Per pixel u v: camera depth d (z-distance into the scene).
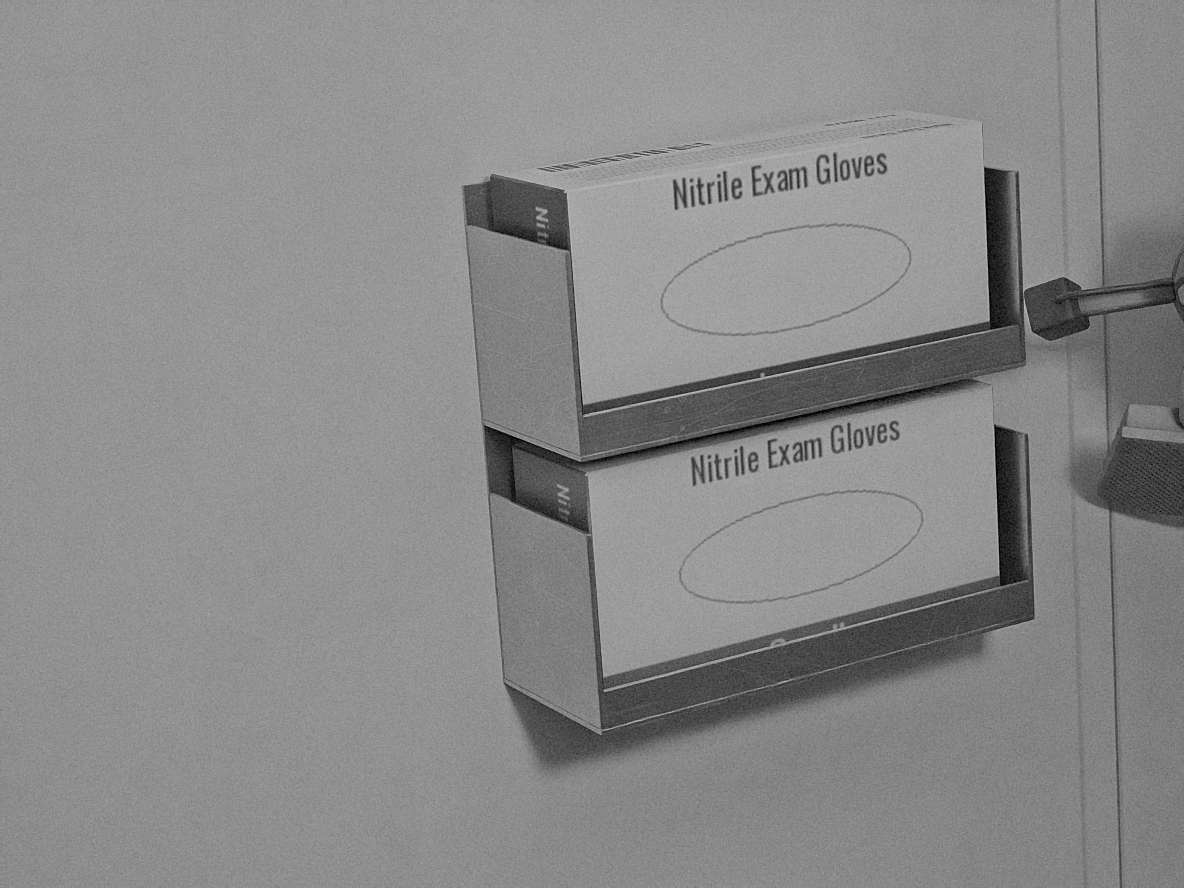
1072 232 1.598
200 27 1.324
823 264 1.415
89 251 1.317
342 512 1.405
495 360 1.408
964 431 1.477
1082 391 1.622
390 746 1.442
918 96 1.530
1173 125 1.620
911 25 1.519
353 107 1.369
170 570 1.366
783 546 1.434
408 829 1.456
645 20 1.439
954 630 1.479
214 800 1.399
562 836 1.503
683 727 1.529
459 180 1.404
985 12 1.541
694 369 1.389
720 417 1.384
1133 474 1.552
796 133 1.447
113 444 1.340
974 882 1.649
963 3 1.533
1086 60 1.581
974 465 1.484
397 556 1.425
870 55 1.510
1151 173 1.618
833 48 1.497
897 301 1.441
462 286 1.415
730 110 1.473
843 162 1.410
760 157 1.387
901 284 1.440
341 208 1.375
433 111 1.390
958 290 1.459
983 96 1.551
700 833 1.547
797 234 1.404
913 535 1.473
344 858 1.441
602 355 1.362
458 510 1.437
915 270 1.443
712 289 1.386
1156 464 1.521
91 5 1.296
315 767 1.423
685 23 1.451
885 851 1.612
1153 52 1.603
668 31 1.447
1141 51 1.599
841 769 1.586
